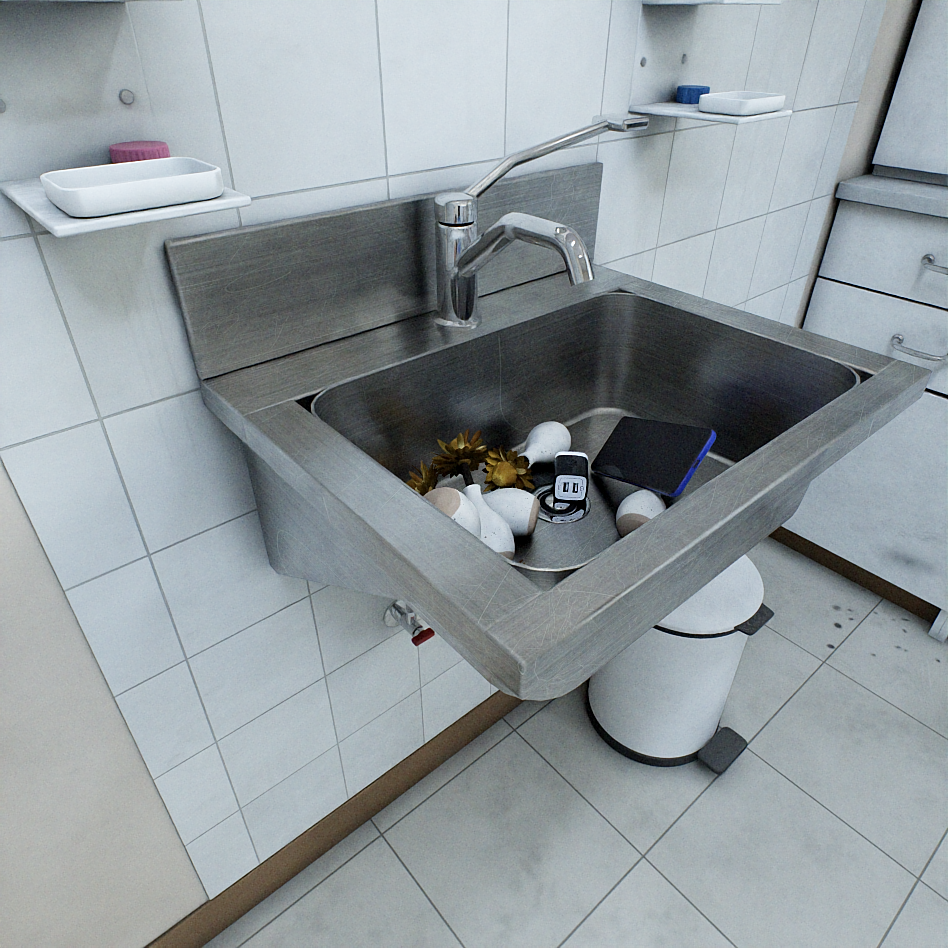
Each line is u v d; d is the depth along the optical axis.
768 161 1.054
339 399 0.597
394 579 0.425
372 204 0.631
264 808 0.933
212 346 0.586
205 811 0.856
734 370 0.715
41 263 0.485
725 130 0.946
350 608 0.868
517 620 0.363
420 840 1.099
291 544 0.657
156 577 0.660
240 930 0.992
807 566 1.640
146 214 0.383
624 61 0.766
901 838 1.103
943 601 1.392
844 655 1.415
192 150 0.517
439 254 0.657
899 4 1.111
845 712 1.300
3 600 0.575
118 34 0.456
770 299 1.265
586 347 0.796
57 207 0.391
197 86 0.501
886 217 1.216
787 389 0.677
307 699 0.891
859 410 0.553
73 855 0.749
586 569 0.396
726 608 1.019
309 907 1.017
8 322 0.487
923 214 1.172
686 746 1.181
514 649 0.347
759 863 1.071
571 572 0.401
